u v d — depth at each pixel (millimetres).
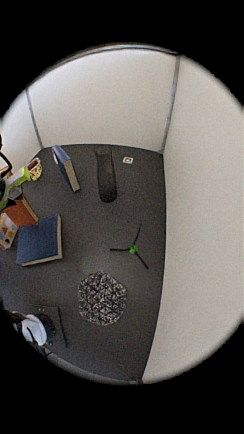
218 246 118
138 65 298
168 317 200
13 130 401
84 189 511
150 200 488
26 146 613
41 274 301
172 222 358
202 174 190
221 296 81
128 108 530
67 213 440
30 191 509
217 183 137
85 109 554
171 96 397
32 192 505
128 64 299
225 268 92
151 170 600
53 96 440
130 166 610
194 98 185
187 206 256
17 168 585
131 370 151
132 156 669
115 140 725
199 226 185
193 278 163
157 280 323
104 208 459
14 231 355
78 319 244
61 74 312
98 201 476
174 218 344
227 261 92
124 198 489
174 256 283
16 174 152
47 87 364
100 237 395
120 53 239
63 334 199
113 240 391
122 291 273
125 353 193
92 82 400
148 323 251
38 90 356
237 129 70
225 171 114
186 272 195
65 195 491
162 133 611
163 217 446
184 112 281
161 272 337
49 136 725
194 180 227
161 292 303
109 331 234
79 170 589
